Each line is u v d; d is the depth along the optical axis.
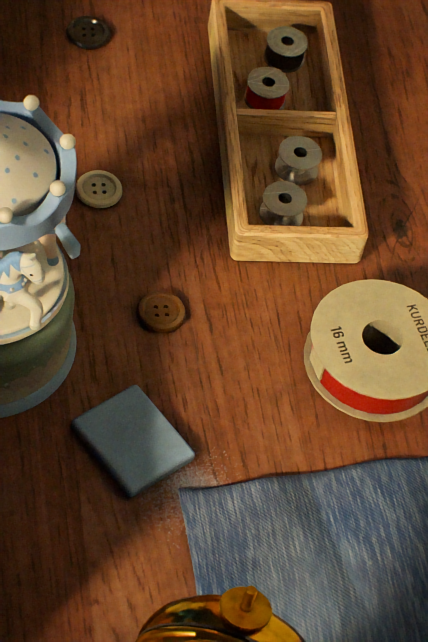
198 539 0.668
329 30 0.822
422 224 0.783
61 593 0.648
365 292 0.731
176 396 0.709
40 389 0.694
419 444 0.710
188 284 0.744
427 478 0.698
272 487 0.683
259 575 0.661
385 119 0.819
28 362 0.672
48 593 0.647
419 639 0.654
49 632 0.638
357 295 0.729
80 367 0.711
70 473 0.680
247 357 0.725
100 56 0.820
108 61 0.818
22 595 0.645
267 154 0.790
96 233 0.754
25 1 0.835
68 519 0.667
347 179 0.767
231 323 0.735
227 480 0.688
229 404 0.710
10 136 0.616
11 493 0.671
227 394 0.712
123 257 0.748
